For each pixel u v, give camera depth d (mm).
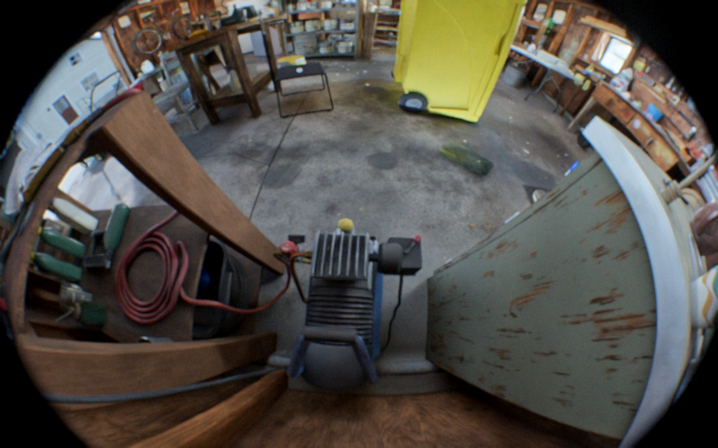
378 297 594
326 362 347
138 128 149
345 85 1536
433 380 586
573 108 1697
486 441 205
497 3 316
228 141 1185
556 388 151
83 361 66
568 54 1105
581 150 1408
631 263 109
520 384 224
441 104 1238
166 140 208
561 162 1245
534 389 189
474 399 448
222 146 1165
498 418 292
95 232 362
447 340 559
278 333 735
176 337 309
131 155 155
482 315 411
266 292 802
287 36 1709
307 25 1422
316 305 415
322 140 1165
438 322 657
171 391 121
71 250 298
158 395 102
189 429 131
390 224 939
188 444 99
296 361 278
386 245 370
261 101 1424
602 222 153
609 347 106
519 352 261
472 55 768
